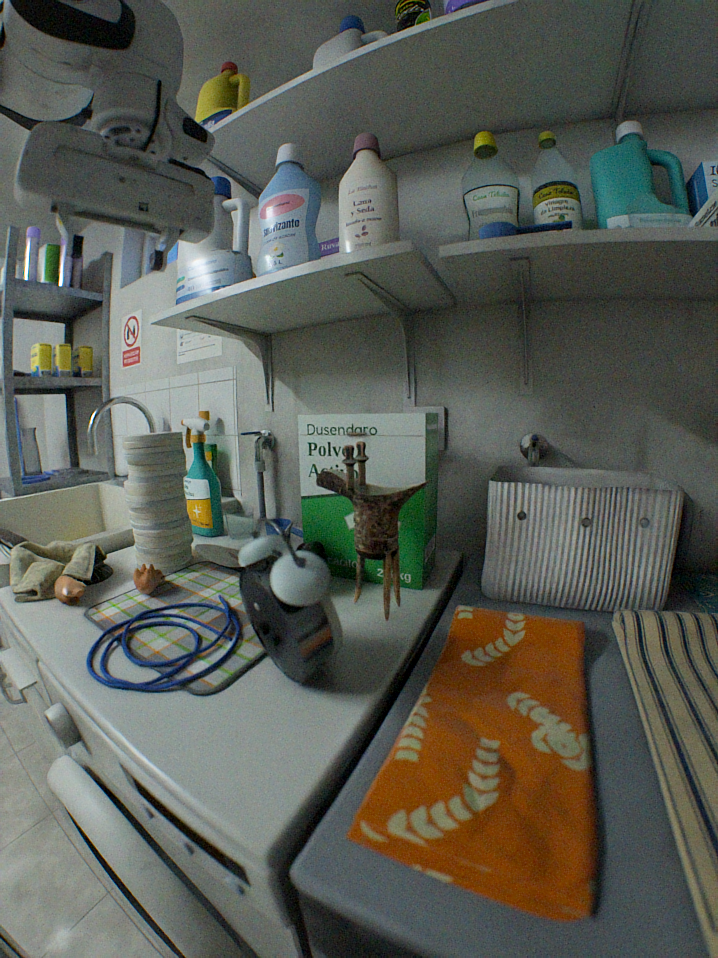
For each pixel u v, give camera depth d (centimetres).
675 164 37.1
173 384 103.8
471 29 32.7
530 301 57.0
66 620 36.9
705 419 46.7
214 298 55.7
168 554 53.8
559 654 30.8
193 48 56.7
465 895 12.2
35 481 104.8
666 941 8.2
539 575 41.3
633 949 8.3
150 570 46.3
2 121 61.5
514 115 48.6
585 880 11.5
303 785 19.7
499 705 25.9
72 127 20.9
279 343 83.5
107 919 43.5
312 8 50.3
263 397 87.6
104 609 40.3
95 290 125.2
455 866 13.6
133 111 23.4
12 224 109.7
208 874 20.8
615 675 27.6
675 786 15.0
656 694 23.2
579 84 39.0
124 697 26.3
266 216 54.9
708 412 46.3
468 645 34.6
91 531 113.7
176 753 21.3
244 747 22.7
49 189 21.5
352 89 45.1
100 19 17.9
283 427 85.8
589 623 36.9
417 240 65.4
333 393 78.5
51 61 18.9
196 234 33.6
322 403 80.1
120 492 109.3
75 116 26.6
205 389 97.0
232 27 52.9
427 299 59.5
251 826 16.4
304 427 53.3
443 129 54.5
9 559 46.2
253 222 83.1
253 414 89.8
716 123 36.6
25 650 33.9
